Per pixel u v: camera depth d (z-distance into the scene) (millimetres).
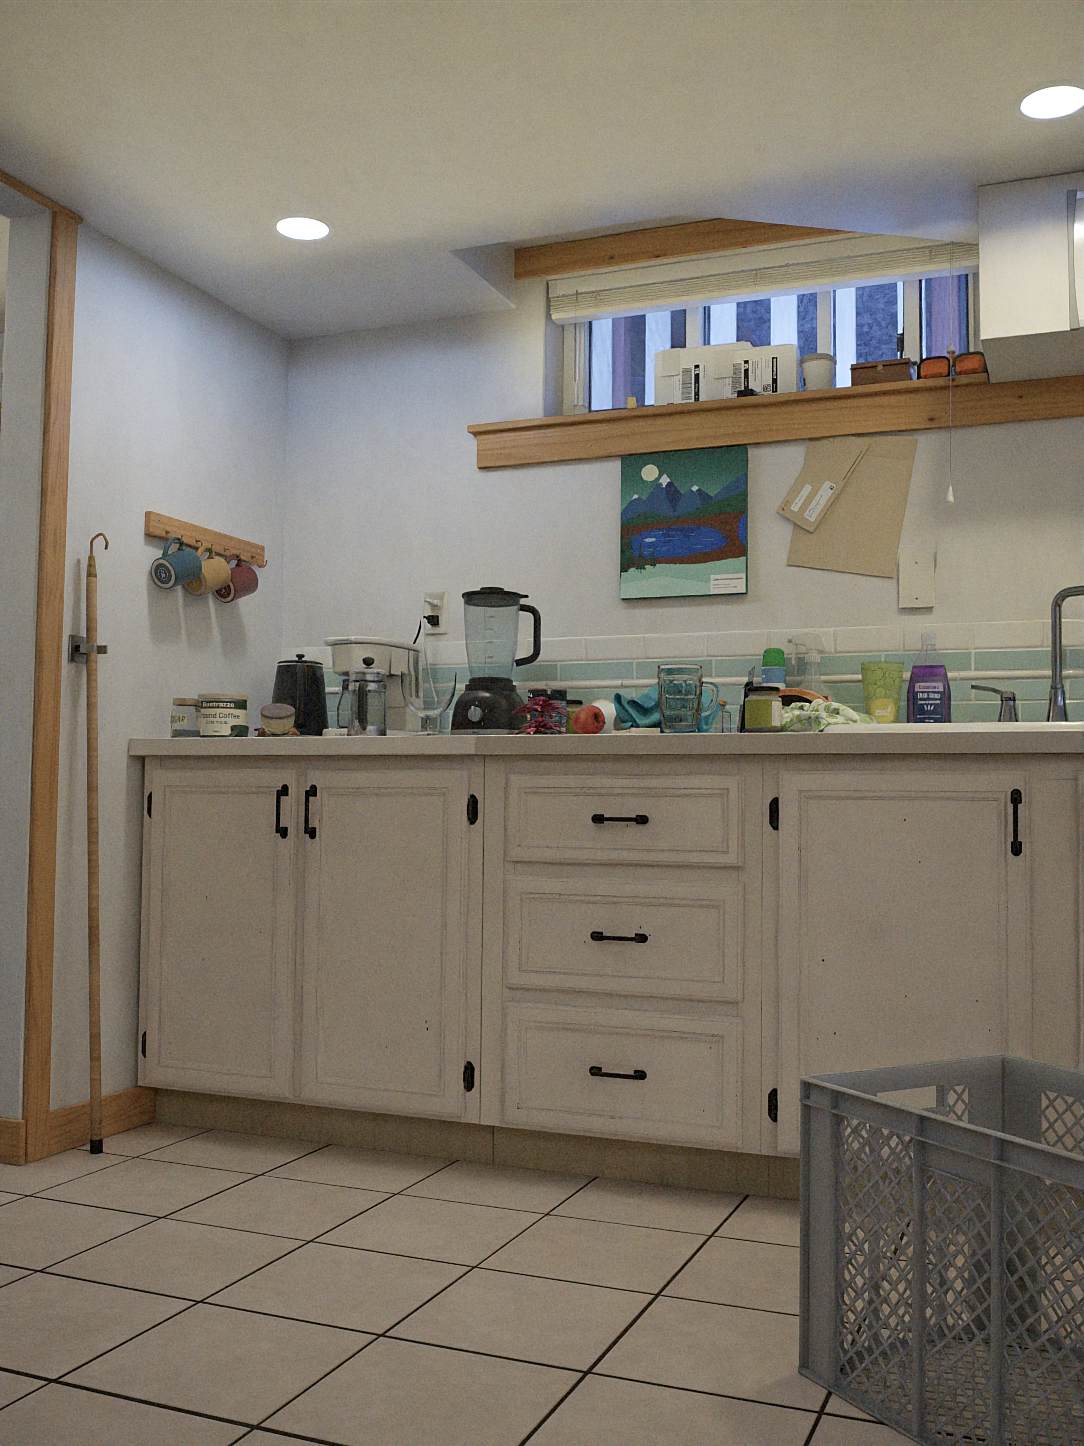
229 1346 1896
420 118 2555
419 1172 2809
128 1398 1725
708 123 2562
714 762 2674
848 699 3163
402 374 3671
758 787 2638
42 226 2941
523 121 2563
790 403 3243
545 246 3512
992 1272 1532
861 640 3158
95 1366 1819
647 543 3358
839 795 2560
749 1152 2604
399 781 2911
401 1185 2712
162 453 3290
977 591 3076
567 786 2766
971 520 3090
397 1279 2176
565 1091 2739
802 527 3231
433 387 3633
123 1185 2680
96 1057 2925
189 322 3392
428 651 3582
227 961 3060
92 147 2675
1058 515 3019
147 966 3156
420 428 3641
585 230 3424
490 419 3563
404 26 2245
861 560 3174
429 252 3190
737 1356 1883
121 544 3148
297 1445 1605
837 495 3204
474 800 2860
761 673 3244
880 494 3166
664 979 2670
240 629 3586
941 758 2511
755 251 3326
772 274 3303
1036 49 2285
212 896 3084
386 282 3379
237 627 3574
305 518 3761
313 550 3746
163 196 2897
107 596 3101
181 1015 3099
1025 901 2423
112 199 2912
